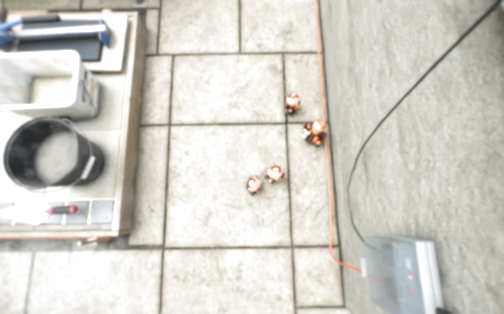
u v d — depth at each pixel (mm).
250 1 1426
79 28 1130
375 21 811
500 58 413
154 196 1209
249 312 1103
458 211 502
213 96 1310
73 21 1200
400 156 691
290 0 1426
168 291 1124
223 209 1195
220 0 1429
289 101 1169
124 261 1149
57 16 1049
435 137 558
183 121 1285
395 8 702
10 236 1052
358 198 956
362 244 926
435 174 560
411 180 646
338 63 1145
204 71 1340
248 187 1092
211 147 1254
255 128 1274
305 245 1163
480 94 450
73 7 1425
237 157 1243
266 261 1146
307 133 1164
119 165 1111
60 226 1076
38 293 1123
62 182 910
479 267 456
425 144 589
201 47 1370
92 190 1095
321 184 1216
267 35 1382
